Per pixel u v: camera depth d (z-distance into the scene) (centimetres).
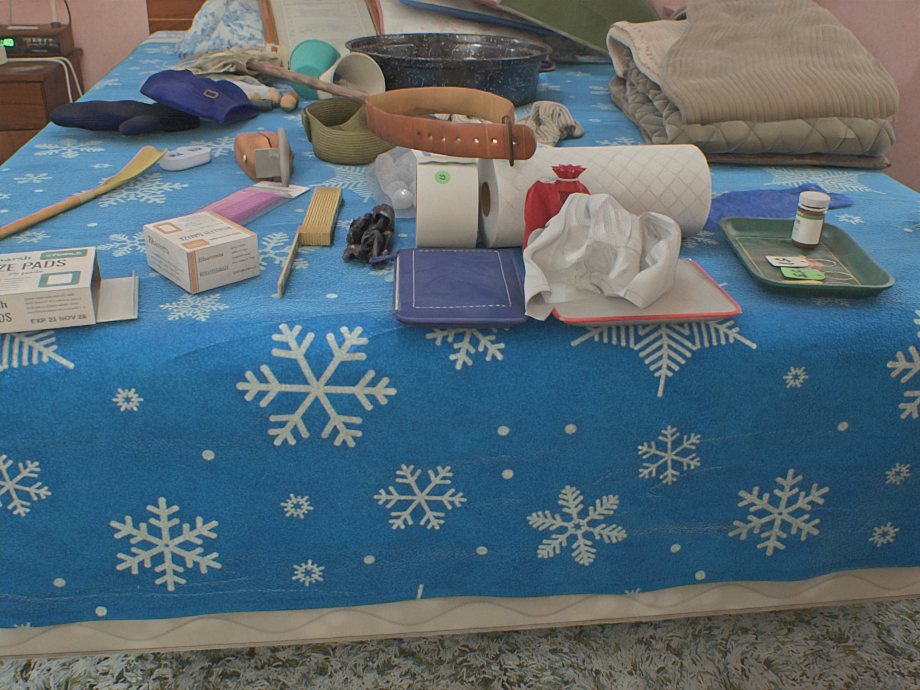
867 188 144.4
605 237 93.6
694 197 112.8
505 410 97.4
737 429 102.5
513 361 95.4
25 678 130.9
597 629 143.6
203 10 229.9
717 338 98.4
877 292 102.9
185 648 109.9
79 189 129.9
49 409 90.5
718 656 139.0
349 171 142.1
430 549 105.0
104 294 97.2
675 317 93.6
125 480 95.3
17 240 111.4
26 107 235.2
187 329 92.5
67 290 89.0
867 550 113.9
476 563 106.6
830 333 100.2
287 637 111.4
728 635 143.5
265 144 133.8
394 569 105.5
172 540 99.2
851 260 113.3
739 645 141.0
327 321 94.7
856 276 109.5
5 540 96.5
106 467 94.3
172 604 103.0
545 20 212.1
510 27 228.9
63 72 251.7
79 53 263.3
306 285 102.3
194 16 261.4
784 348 99.3
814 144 149.2
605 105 191.3
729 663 137.5
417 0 215.4
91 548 98.7
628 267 92.9
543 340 96.0
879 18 236.5
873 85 151.4
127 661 134.0
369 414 95.5
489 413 97.4
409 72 175.6
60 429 91.7
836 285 101.7
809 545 110.9
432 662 136.2
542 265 97.4
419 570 106.2
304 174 139.7
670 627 144.6
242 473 96.4
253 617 109.2
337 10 233.1
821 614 148.8
